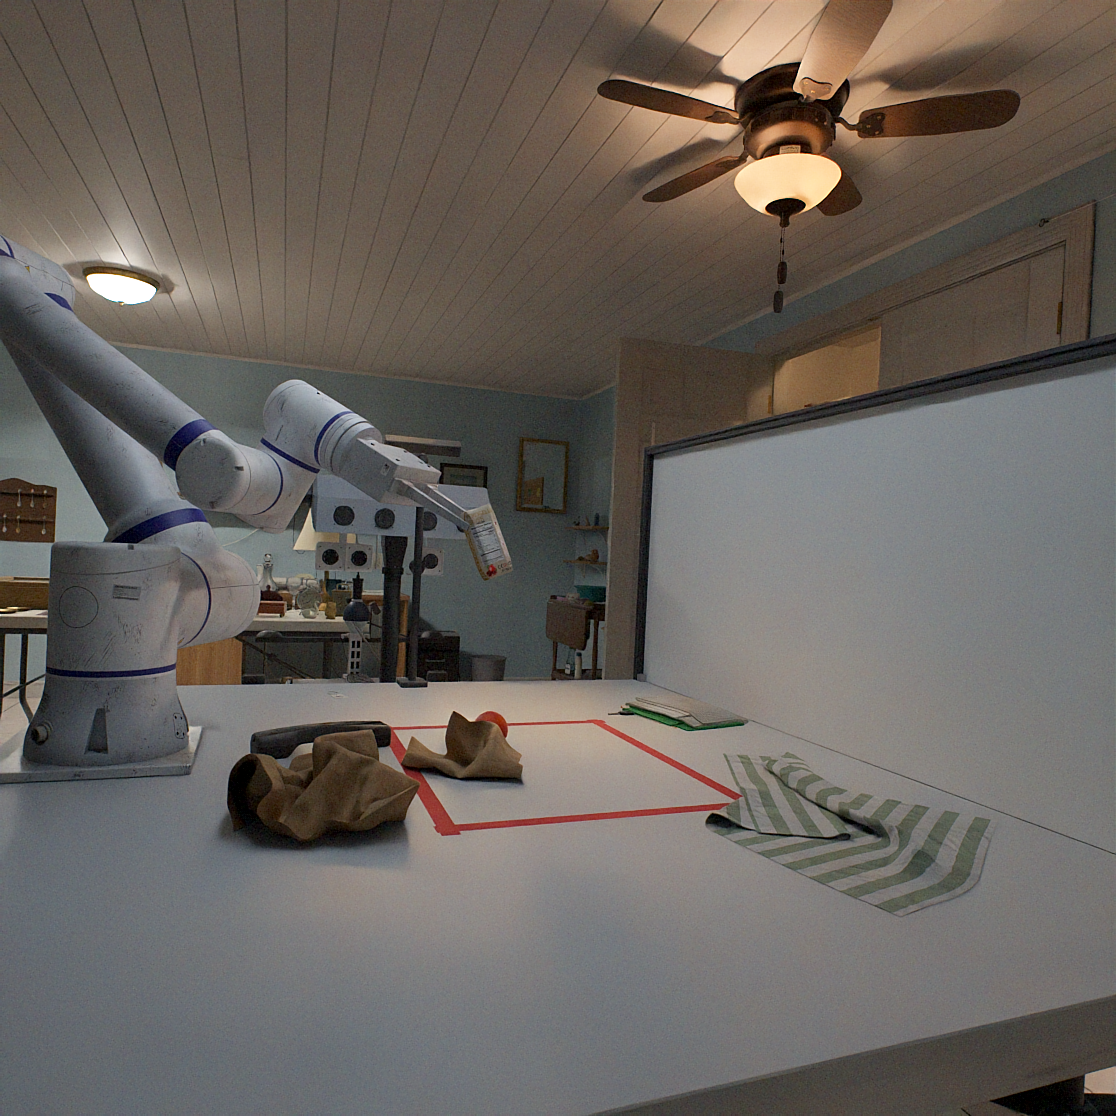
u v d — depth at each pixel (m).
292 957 0.588
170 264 3.556
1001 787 1.035
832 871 0.801
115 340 5.003
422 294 3.808
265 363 5.360
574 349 4.690
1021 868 0.837
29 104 2.274
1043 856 0.877
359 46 1.938
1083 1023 0.577
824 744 1.358
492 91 2.101
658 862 0.806
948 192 2.538
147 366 5.123
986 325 2.590
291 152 2.480
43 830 0.814
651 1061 0.486
